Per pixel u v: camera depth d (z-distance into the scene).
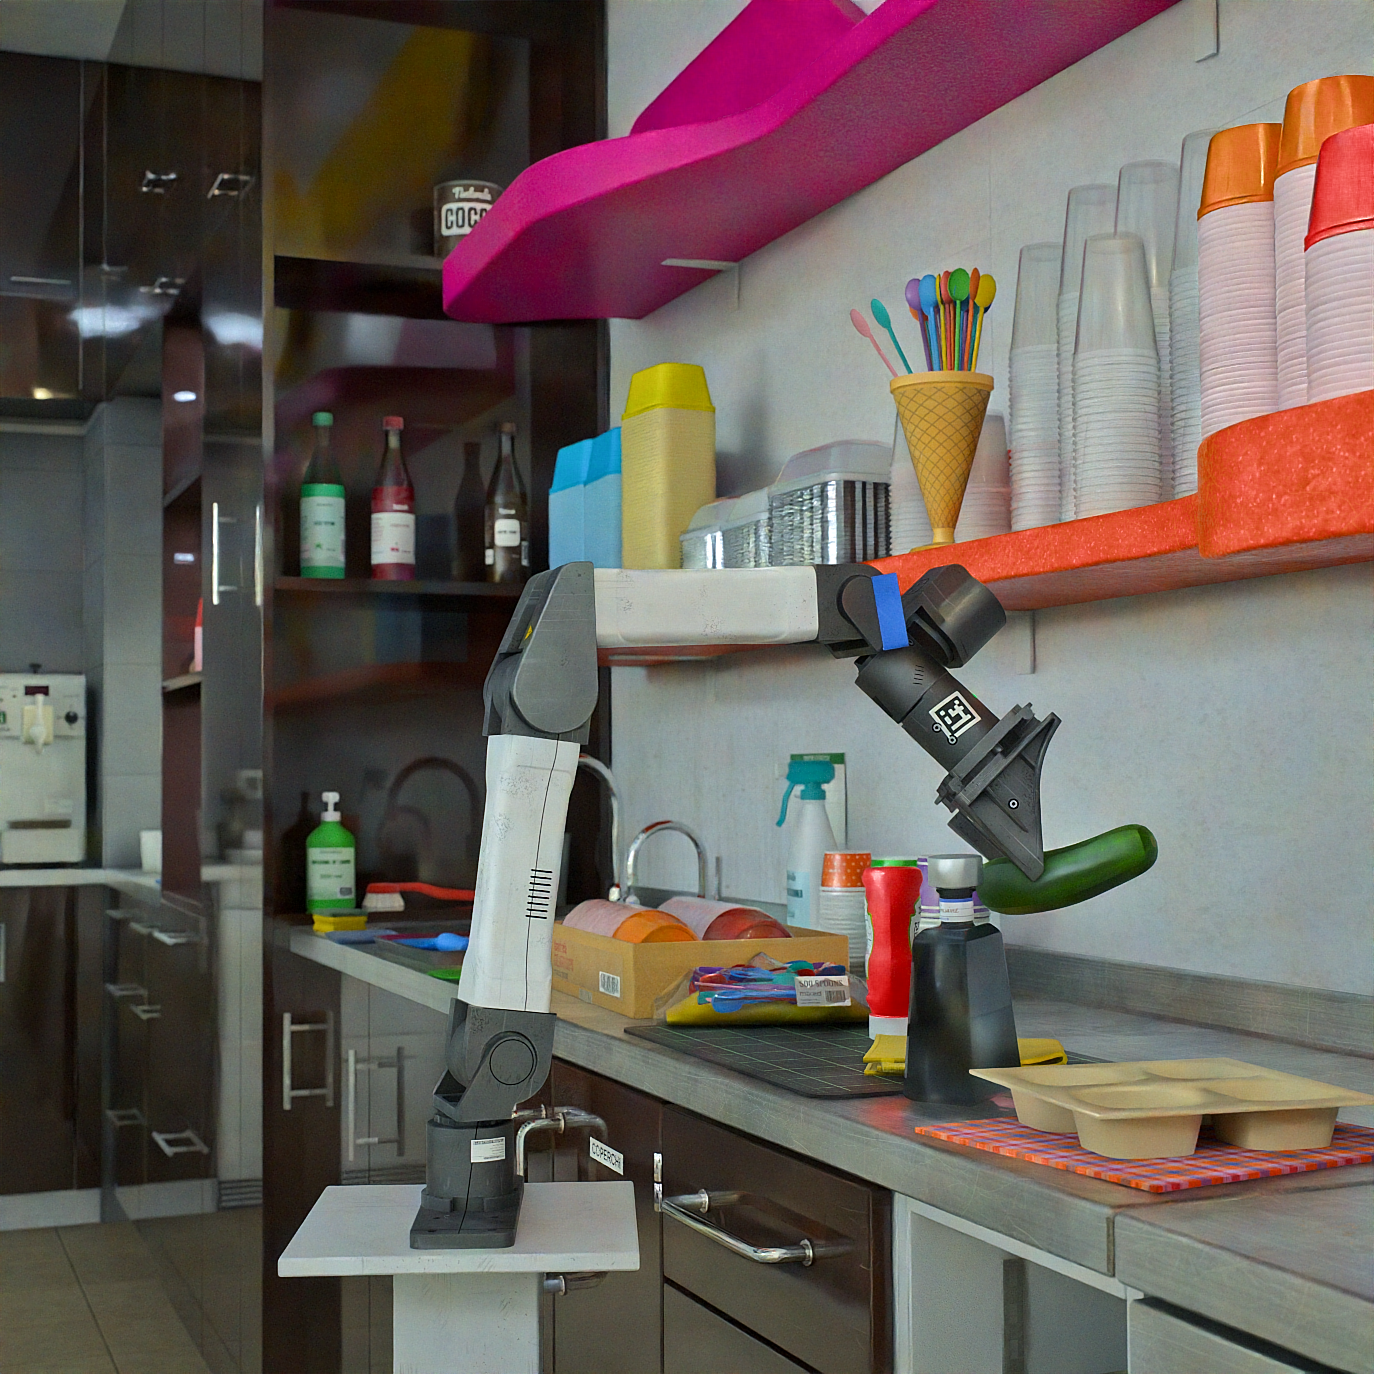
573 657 1.450
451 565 3.625
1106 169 2.129
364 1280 2.882
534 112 3.717
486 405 3.661
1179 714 2.004
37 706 5.484
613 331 3.531
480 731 3.633
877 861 2.284
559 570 1.451
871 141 2.443
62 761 5.592
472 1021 1.427
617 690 3.498
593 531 3.032
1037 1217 1.204
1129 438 2.005
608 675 3.523
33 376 5.459
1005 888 1.541
